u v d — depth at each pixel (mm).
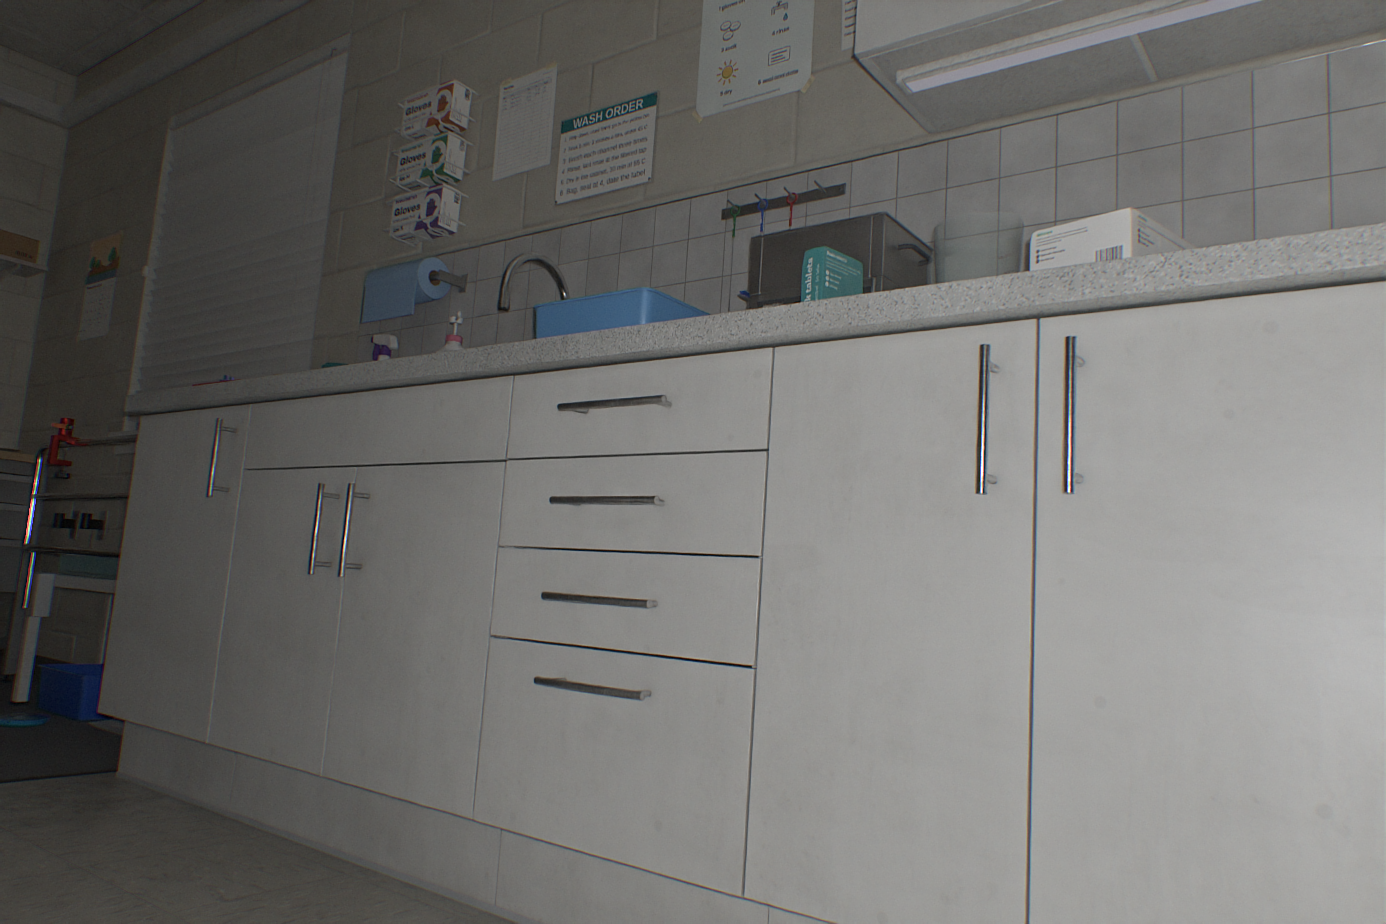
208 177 3663
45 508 4037
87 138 4366
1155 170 1613
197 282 3605
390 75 3013
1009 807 1047
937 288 1145
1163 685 977
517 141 2600
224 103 3643
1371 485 901
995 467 1111
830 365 1259
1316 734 897
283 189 3342
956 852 1073
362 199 2996
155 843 1802
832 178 1985
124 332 3844
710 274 2135
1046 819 1023
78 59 4389
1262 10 1433
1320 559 915
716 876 1246
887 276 1464
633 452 1434
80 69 4479
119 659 2261
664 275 2213
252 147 3524
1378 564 889
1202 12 1409
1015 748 1052
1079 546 1044
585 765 1399
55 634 3805
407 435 1754
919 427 1173
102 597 3618
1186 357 1010
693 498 1356
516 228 2553
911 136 1904
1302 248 929
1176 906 942
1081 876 995
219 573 2060
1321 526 919
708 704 1291
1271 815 908
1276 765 911
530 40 2633
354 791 1794
